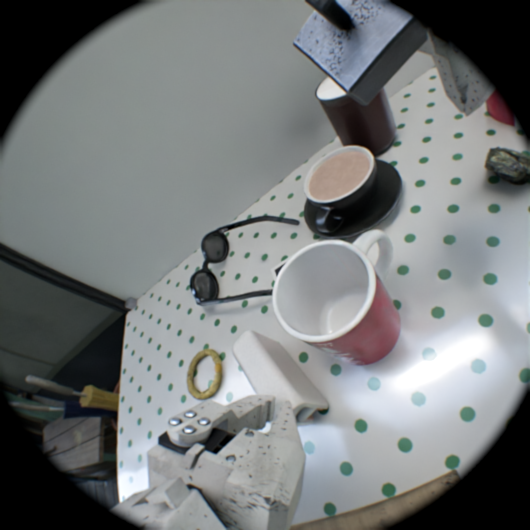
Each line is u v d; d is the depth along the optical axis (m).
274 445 0.111
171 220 0.439
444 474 0.150
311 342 0.169
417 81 0.359
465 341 0.188
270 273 0.351
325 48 0.098
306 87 0.343
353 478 0.186
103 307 1.135
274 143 0.391
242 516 0.082
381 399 0.205
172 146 0.355
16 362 1.240
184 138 0.352
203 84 0.309
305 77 0.333
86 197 0.369
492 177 0.230
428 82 0.344
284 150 0.403
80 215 0.385
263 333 0.310
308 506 0.192
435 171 0.274
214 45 0.281
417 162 0.294
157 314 0.473
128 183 0.374
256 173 0.419
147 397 0.380
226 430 0.133
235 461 0.098
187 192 0.411
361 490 0.178
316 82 0.341
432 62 0.347
